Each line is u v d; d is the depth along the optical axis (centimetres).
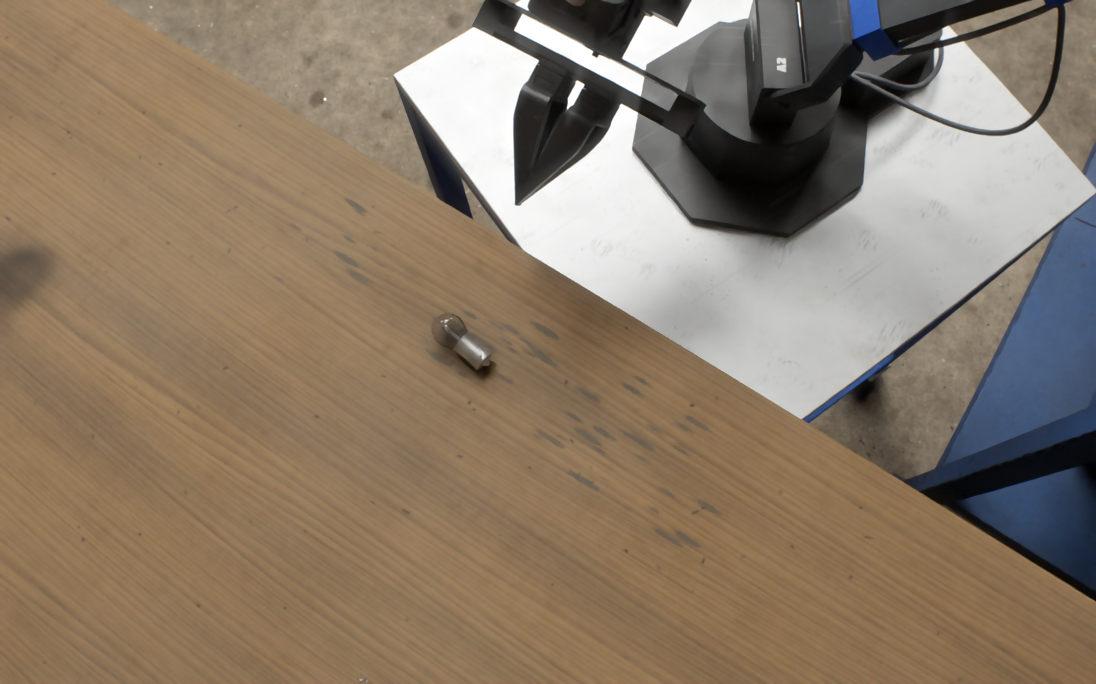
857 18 64.8
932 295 77.4
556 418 62.6
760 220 78.7
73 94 71.0
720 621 58.5
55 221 67.8
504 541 60.3
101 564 60.3
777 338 76.6
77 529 61.0
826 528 60.0
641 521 60.5
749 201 79.2
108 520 61.1
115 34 72.6
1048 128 165.1
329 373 63.8
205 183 68.3
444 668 58.0
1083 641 57.2
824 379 75.5
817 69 65.7
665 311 77.5
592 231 79.7
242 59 173.0
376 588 59.6
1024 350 132.6
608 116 58.3
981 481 111.6
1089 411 86.0
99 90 71.0
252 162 68.7
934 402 150.8
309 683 57.9
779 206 79.0
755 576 59.3
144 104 70.5
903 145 81.5
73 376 64.2
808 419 130.2
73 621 59.1
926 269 78.0
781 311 77.3
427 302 65.1
